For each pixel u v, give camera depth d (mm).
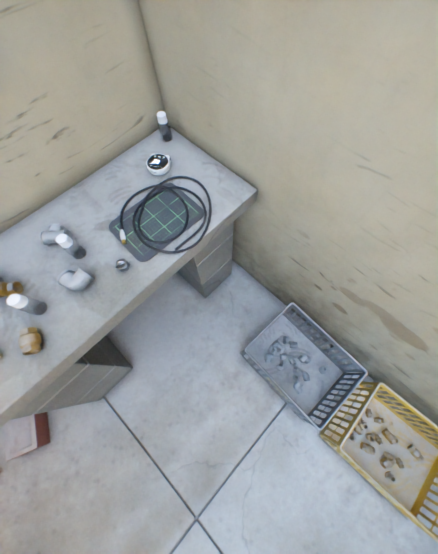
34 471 1013
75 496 982
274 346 1146
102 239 680
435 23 294
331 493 979
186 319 1228
